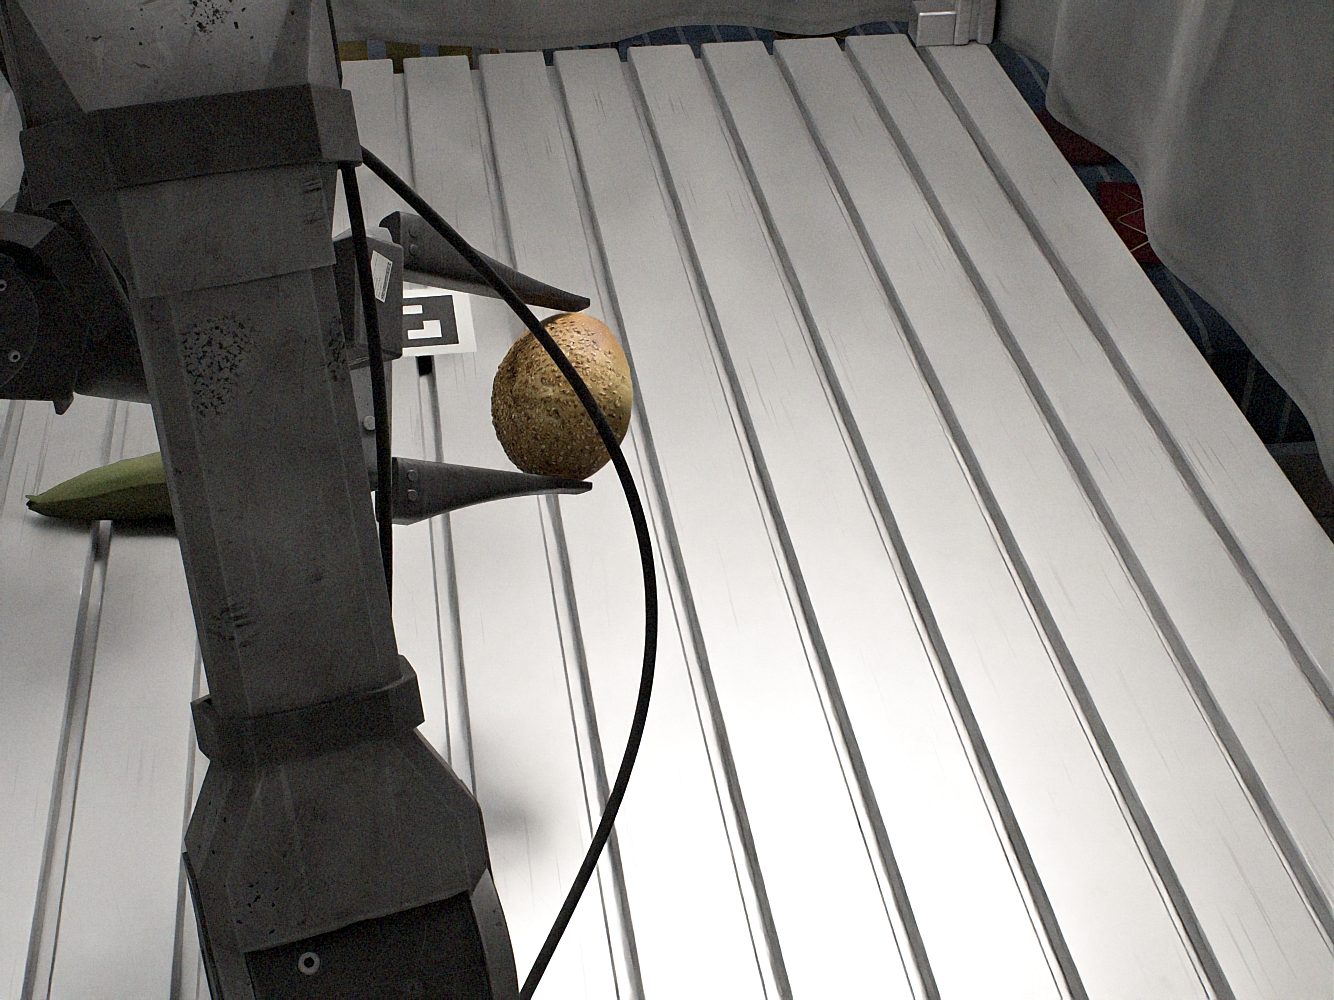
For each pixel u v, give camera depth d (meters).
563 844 0.822
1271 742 0.877
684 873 0.810
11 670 0.908
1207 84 1.144
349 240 0.687
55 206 0.529
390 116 1.393
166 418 0.504
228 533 0.511
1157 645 0.931
